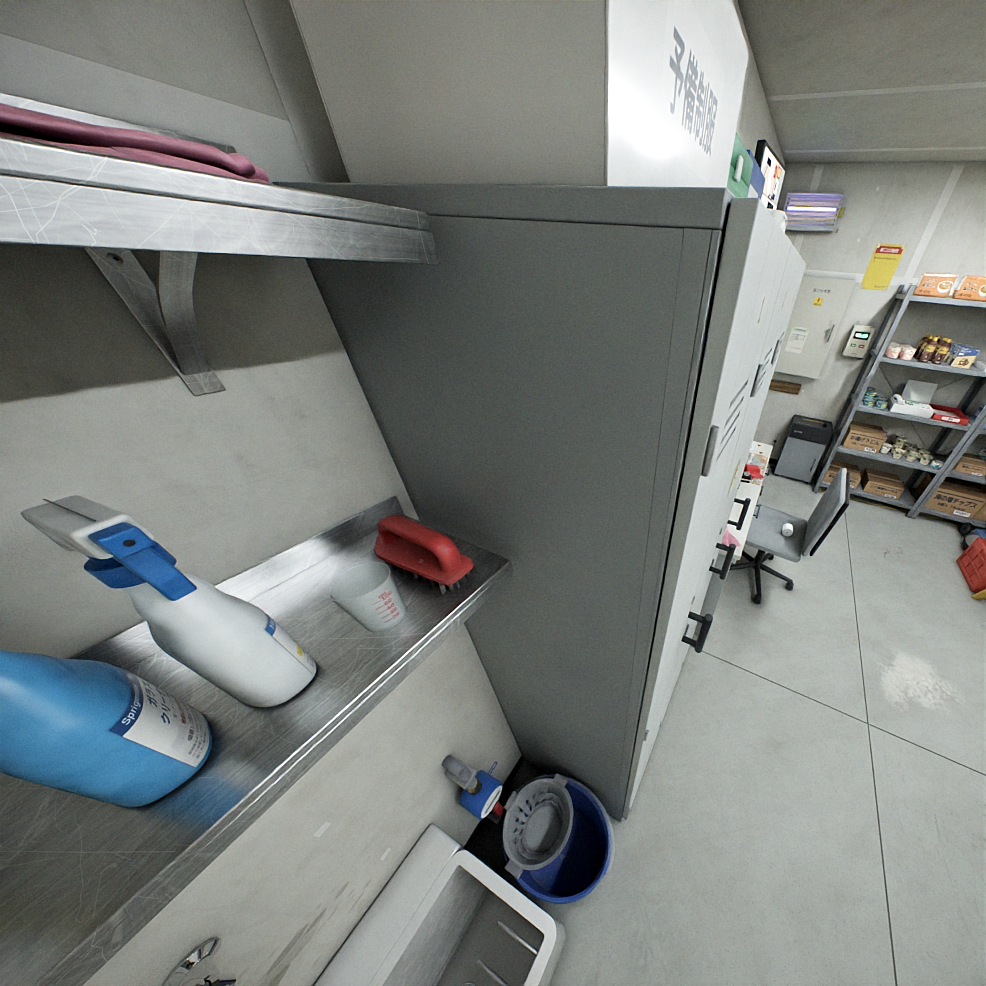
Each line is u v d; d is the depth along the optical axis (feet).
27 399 0.851
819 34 3.991
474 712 3.175
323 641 1.256
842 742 5.162
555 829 3.767
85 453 0.947
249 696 1.004
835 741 5.166
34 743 0.681
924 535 9.735
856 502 10.947
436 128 0.896
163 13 0.859
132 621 1.117
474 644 2.825
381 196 0.965
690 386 0.889
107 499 1.002
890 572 8.352
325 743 1.056
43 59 0.753
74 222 0.470
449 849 2.926
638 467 1.105
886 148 7.031
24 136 0.509
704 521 1.588
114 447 0.986
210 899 1.591
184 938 1.541
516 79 0.771
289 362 1.272
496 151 0.867
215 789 0.902
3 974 0.661
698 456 1.002
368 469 1.647
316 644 1.244
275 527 1.386
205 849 0.846
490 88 0.800
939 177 7.605
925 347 8.420
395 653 1.239
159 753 0.840
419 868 2.824
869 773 4.858
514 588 1.954
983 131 5.949
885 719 5.486
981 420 8.510
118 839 0.817
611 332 0.899
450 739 2.956
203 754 0.933
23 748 0.674
